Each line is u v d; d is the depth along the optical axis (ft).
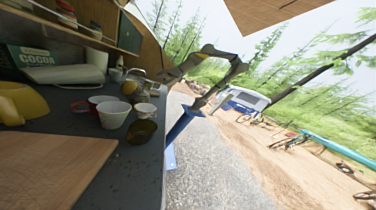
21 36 1.033
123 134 0.854
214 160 3.867
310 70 23.198
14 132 0.528
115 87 1.742
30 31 1.078
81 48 1.742
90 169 0.506
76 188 0.427
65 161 0.498
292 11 1.876
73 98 1.040
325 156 11.697
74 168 0.486
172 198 2.213
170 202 2.133
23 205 0.343
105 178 0.534
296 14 1.880
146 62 3.219
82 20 1.432
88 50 1.421
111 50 2.579
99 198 0.459
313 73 20.772
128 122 1.022
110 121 0.756
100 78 1.396
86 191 0.463
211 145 4.749
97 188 0.487
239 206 2.611
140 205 0.489
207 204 2.368
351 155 8.707
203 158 3.738
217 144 5.041
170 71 1.291
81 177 0.466
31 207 0.346
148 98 1.354
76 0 1.298
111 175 0.556
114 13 1.448
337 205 4.200
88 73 1.259
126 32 1.714
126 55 2.964
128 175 0.588
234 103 19.038
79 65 1.222
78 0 1.301
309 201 3.780
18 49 0.879
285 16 2.017
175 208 2.072
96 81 1.395
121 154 0.687
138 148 0.783
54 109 0.820
